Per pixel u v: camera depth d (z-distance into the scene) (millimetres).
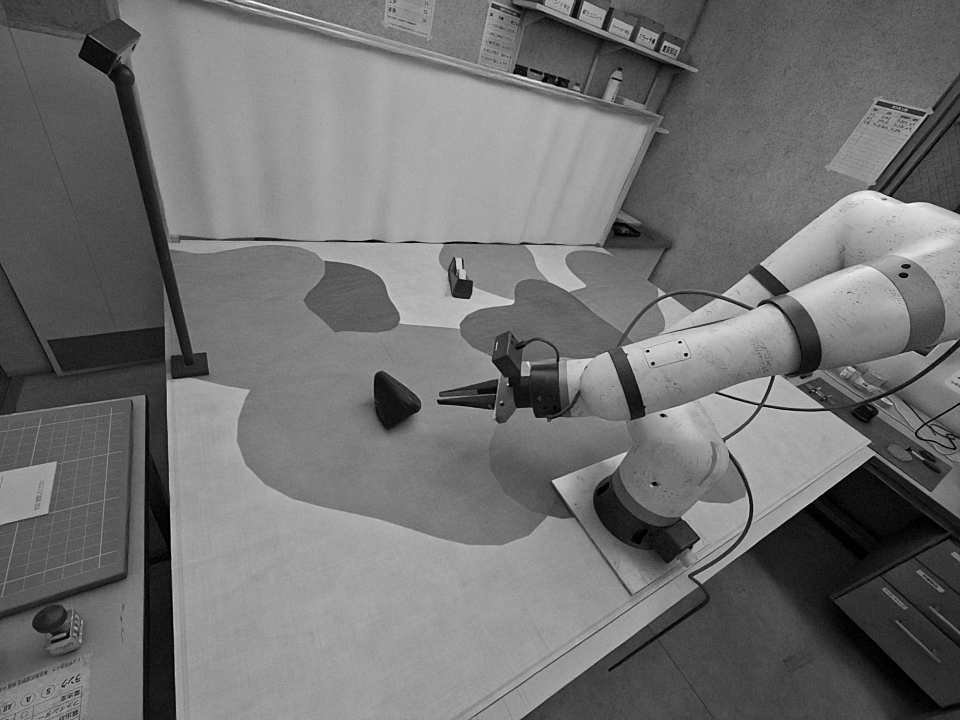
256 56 1005
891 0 1730
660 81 2516
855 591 1553
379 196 1378
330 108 1151
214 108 1023
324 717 482
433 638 572
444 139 1355
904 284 474
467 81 1268
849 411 1618
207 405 768
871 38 1797
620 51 2260
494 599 633
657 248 2683
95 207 1457
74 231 1466
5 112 1211
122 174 1443
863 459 1193
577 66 2196
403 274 1334
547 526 755
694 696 1419
